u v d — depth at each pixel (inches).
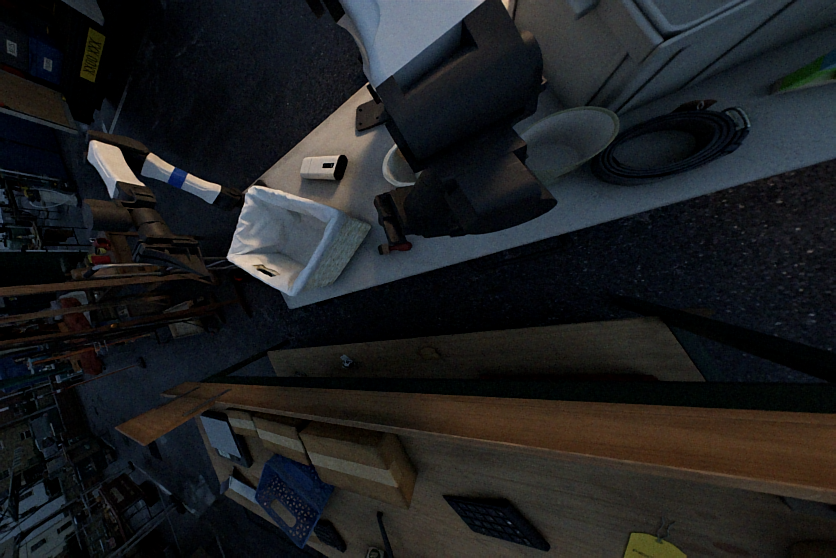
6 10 76.35
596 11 9.71
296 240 28.07
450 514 19.65
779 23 8.78
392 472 18.27
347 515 26.83
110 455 288.61
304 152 26.00
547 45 13.08
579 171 14.67
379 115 20.50
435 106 5.73
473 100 5.45
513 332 32.19
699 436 10.48
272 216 24.42
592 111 11.33
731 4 7.26
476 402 17.06
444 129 6.05
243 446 36.85
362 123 21.45
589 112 11.46
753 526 11.07
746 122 10.49
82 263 87.86
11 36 76.92
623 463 10.36
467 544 19.25
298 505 29.99
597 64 10.91
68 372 341.99
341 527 27.77
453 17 5.05
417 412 17.68
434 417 16.59
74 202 178.94
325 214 17.39
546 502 15.62
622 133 12.70
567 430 12.62
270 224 25.03
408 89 6.04
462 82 5.33
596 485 14.03
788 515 10.48
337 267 23.62
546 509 15.69
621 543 13.83
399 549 23.37
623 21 8.73
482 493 17.87
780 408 11.79
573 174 14.84
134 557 209.27
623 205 13.91
